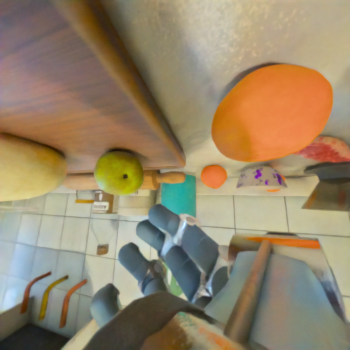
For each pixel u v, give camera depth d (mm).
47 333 503
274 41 65
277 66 61
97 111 90
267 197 412
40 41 51
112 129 114
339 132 145
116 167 138
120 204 383
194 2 52
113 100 80
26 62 59
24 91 75
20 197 145
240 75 82
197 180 459
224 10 54
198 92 96
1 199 135
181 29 61
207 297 61
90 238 546
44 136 130
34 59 57
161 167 243
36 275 582
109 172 137
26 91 75
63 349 367
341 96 96
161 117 114
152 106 97
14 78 67
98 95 76
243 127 65
